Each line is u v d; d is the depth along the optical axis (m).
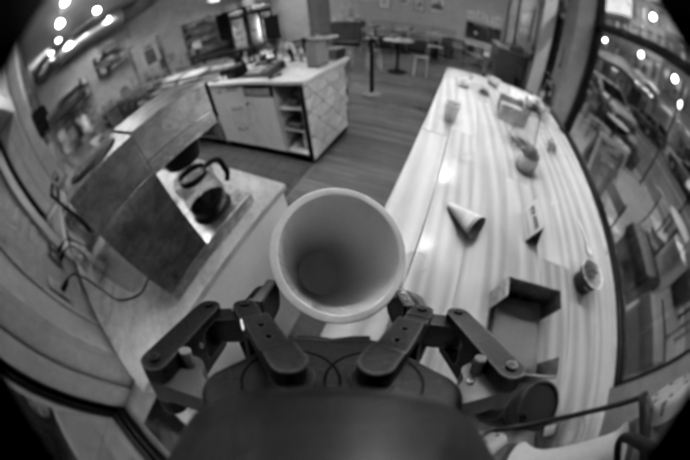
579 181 0.677
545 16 1.659
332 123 2.409
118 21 2.034
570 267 0.462
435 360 0.380
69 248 0.699
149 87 2.708
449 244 0.535
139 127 0.348
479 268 0.491
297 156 2.506
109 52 2.502
